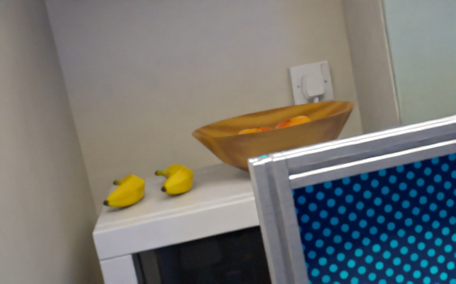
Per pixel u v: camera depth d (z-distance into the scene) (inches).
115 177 63.77
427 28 54.70
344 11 65.13
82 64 61.76
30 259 37.28
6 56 41.78
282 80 65.57
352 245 38.27
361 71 63.72
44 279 39.37
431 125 36.70
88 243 56.17
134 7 61.95
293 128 46.14
